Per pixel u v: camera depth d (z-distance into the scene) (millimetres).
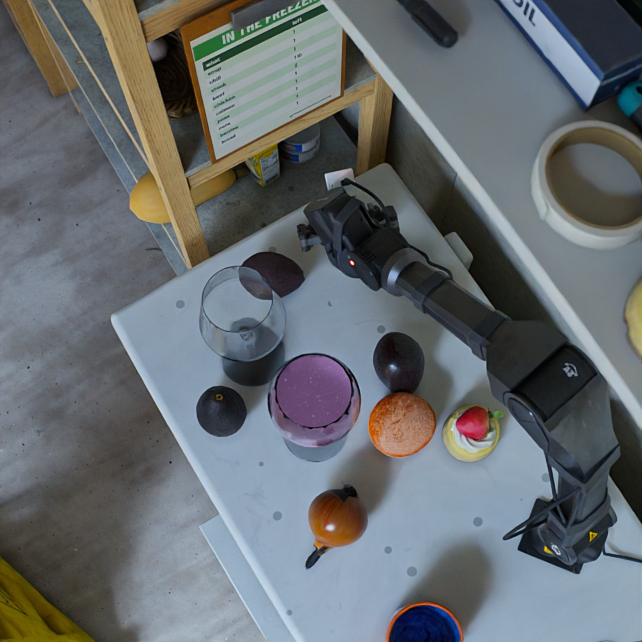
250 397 1201
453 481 1160
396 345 1142
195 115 1244
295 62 1097
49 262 2195
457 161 587
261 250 1271
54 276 2182
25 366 2106
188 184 1251
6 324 2142
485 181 578
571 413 788
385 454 1149
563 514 934
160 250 2200
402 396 1147
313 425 1009
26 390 2087
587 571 1116
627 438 1280
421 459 1170
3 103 2358
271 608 1124
